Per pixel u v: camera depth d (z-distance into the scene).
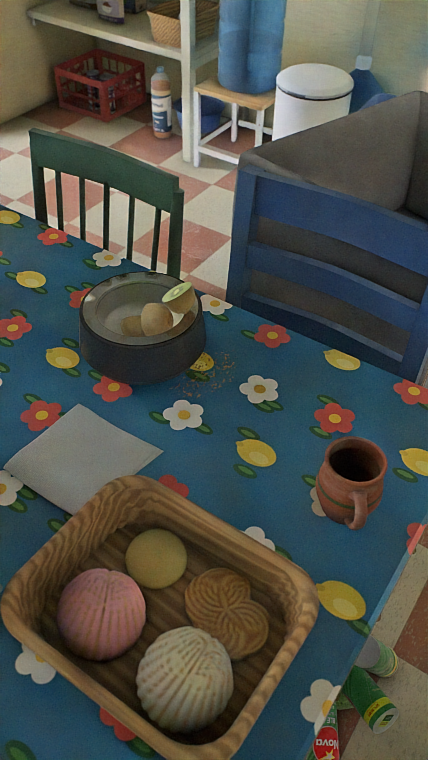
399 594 1.648
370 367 1.099
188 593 0.801
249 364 1.099
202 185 3.024
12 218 1.394
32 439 0.980
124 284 1.116
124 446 0.965
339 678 0.749
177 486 0.926
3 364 1.089
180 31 2.897
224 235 2.744
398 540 0.872
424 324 1.130
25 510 0.894
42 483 0.911
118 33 3.066
